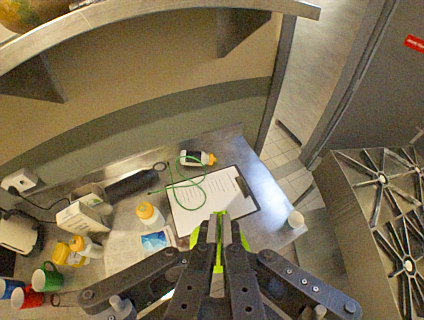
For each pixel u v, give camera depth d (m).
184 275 0.061
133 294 0.058
